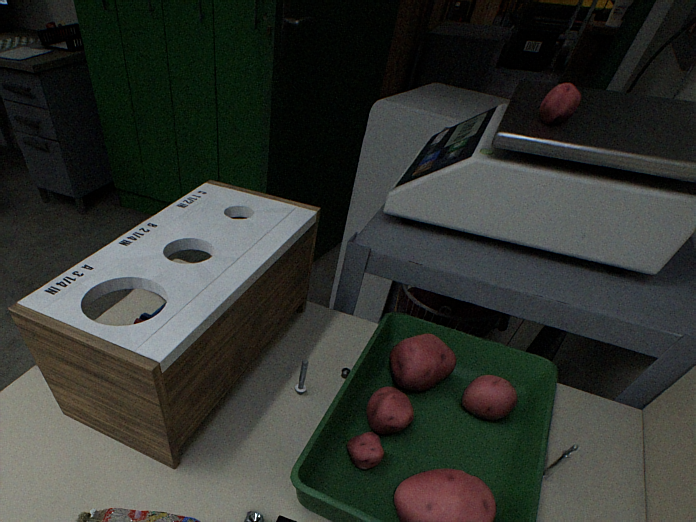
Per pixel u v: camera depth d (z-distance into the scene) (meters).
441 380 0.494
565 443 0.460
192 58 1.970
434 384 0.483
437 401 0.492
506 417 0.478
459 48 2.543
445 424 0.470
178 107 2.164
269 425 0.467
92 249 2.492
